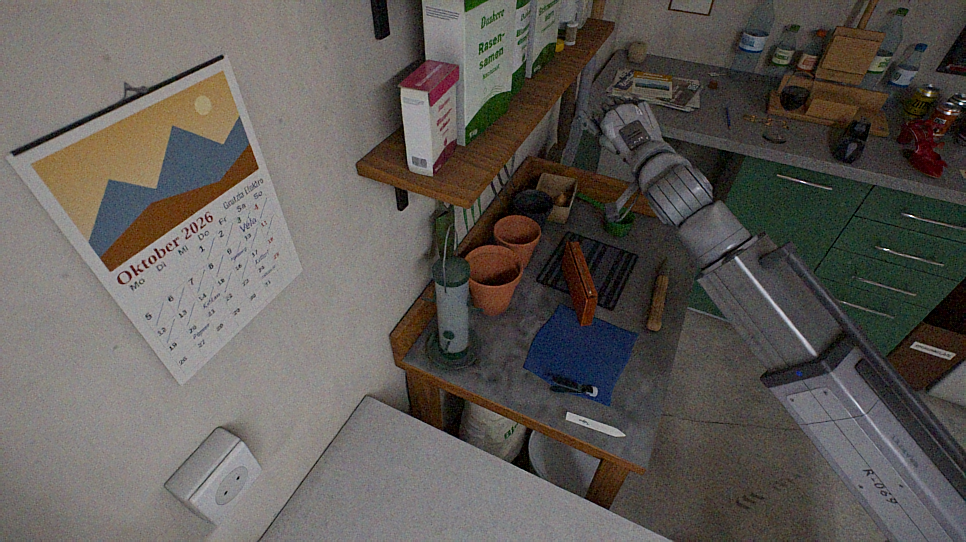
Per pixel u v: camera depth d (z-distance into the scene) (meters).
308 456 0.899
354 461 0.929
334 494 0.886
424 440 0.959
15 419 0.422
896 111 1.818
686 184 0.639
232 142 0.528
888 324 1.871
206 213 0.526
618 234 1.376
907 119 1.766
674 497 1.723
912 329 1.841
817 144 1.650
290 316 0.719
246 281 0.608
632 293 1.235
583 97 1.655
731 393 2.015
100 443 0.504
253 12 0.504
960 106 1.648
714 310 2.276
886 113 1.807
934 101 1.706
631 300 1.218
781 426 1.914
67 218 0.406
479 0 0.646
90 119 0.398
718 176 2.397
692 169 0.648
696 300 2.285
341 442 0.955
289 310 0.713
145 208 0.463
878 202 1.619
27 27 0.346
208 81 0.481
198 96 0.476
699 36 2.057
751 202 1.809
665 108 1.823
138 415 0.535
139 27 0.412
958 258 1.618
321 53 0.608
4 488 0.432
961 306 1.951
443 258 0.940
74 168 0.399
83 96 0.391
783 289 0.603
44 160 0.379
